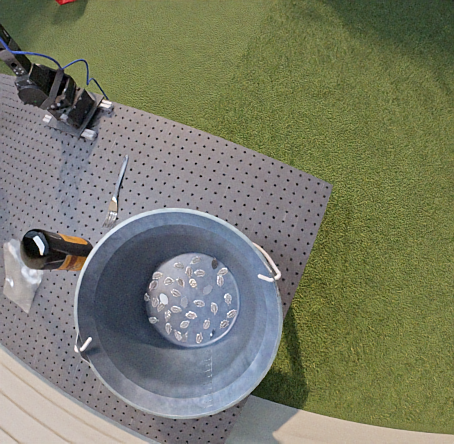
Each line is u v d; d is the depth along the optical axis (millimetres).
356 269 1374
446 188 1457
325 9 1686
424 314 1331
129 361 428
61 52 1609
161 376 439
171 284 604
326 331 1322
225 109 1514
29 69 452
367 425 1195
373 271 1372
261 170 654
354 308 1341
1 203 638
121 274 478
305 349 1307
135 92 1535
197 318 593
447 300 1341
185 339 582
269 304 399
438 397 1238
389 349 1301
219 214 637
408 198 1441
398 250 1391
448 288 1354
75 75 1566
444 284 1358
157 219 410
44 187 645
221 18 1645
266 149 1475
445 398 1234
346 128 1505
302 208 640
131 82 1548
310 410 1249
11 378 562
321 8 1687
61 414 554
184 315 593
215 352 532
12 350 572
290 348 1308
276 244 626
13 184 647
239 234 391
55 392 632
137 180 649
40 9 1723
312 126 1503
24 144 667
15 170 654
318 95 1540
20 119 682
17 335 580
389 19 1700
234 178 651
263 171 654
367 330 1314
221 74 1556
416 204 1436
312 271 1372
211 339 585
